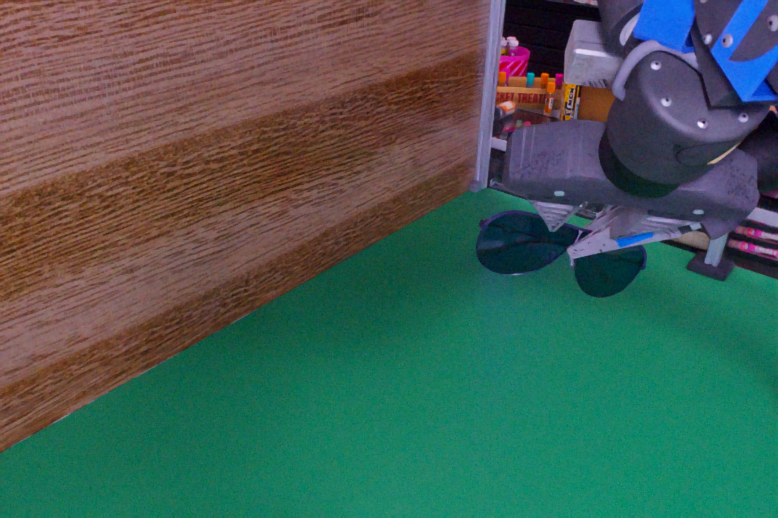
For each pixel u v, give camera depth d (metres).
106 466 0.760
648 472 0.774
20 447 0.780
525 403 0.869
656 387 0.902
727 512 0.728
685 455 0.798
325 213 1.090
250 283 1.006
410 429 0.823
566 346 0.974
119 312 0.840
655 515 0.723
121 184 0.787
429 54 1.172
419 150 1.241
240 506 0.718
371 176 1.153
